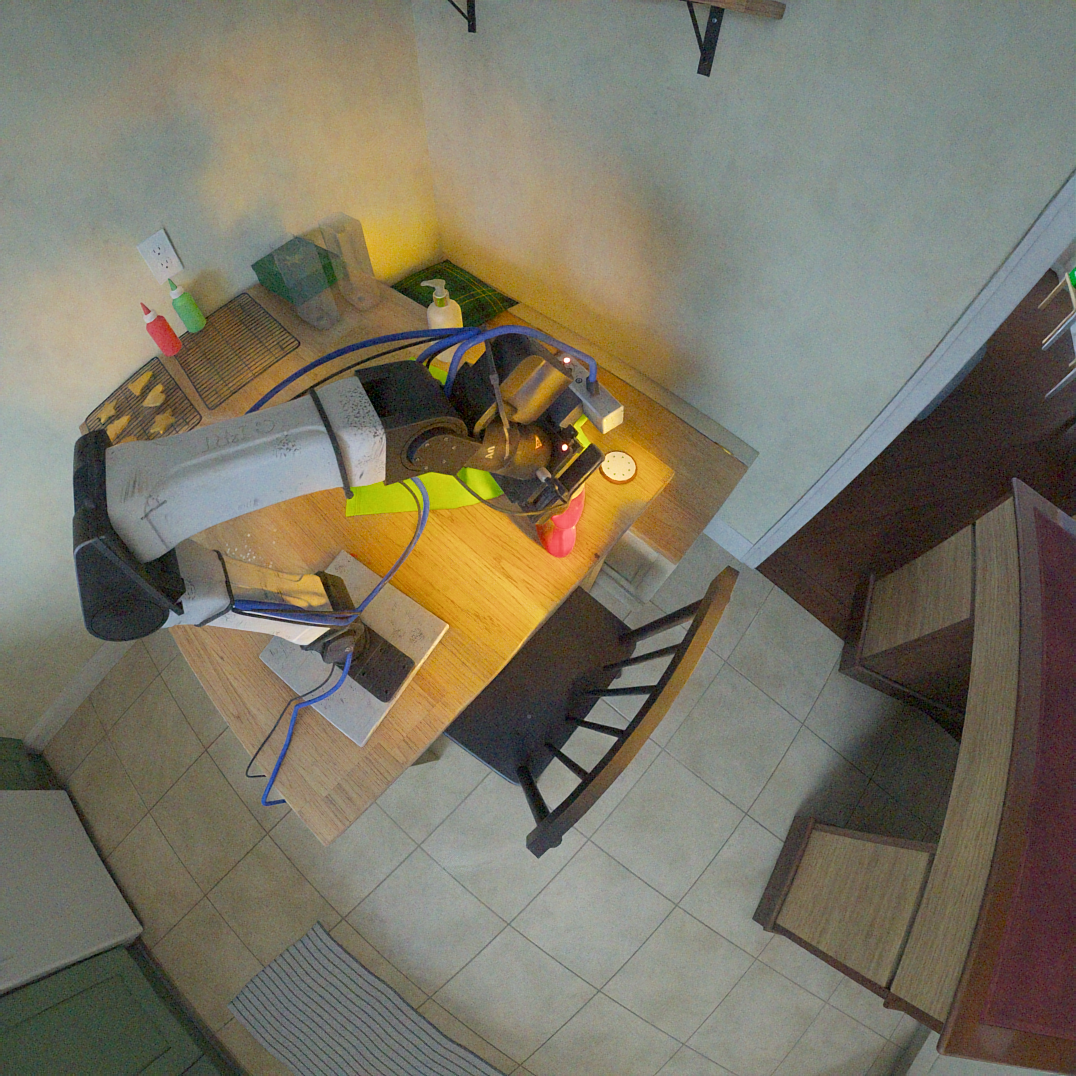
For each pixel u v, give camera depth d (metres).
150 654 1.287
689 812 1.163
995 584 0.770
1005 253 0.438
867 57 0.384
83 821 1.004
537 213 1.054
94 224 0.586
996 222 0.420
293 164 0.845
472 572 0.672
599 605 0.965
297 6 0.563
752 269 0.800
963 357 0.590
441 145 1.051
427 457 0.321
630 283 1.042
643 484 0.744
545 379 0.346
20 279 0.524
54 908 0.663
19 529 0.774
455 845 1.114
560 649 0.923
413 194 1.176
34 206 0.472
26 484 0.746
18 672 0.914
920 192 0.476
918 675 1.100
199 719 1.212
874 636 1.209
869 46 0.371
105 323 0.732
